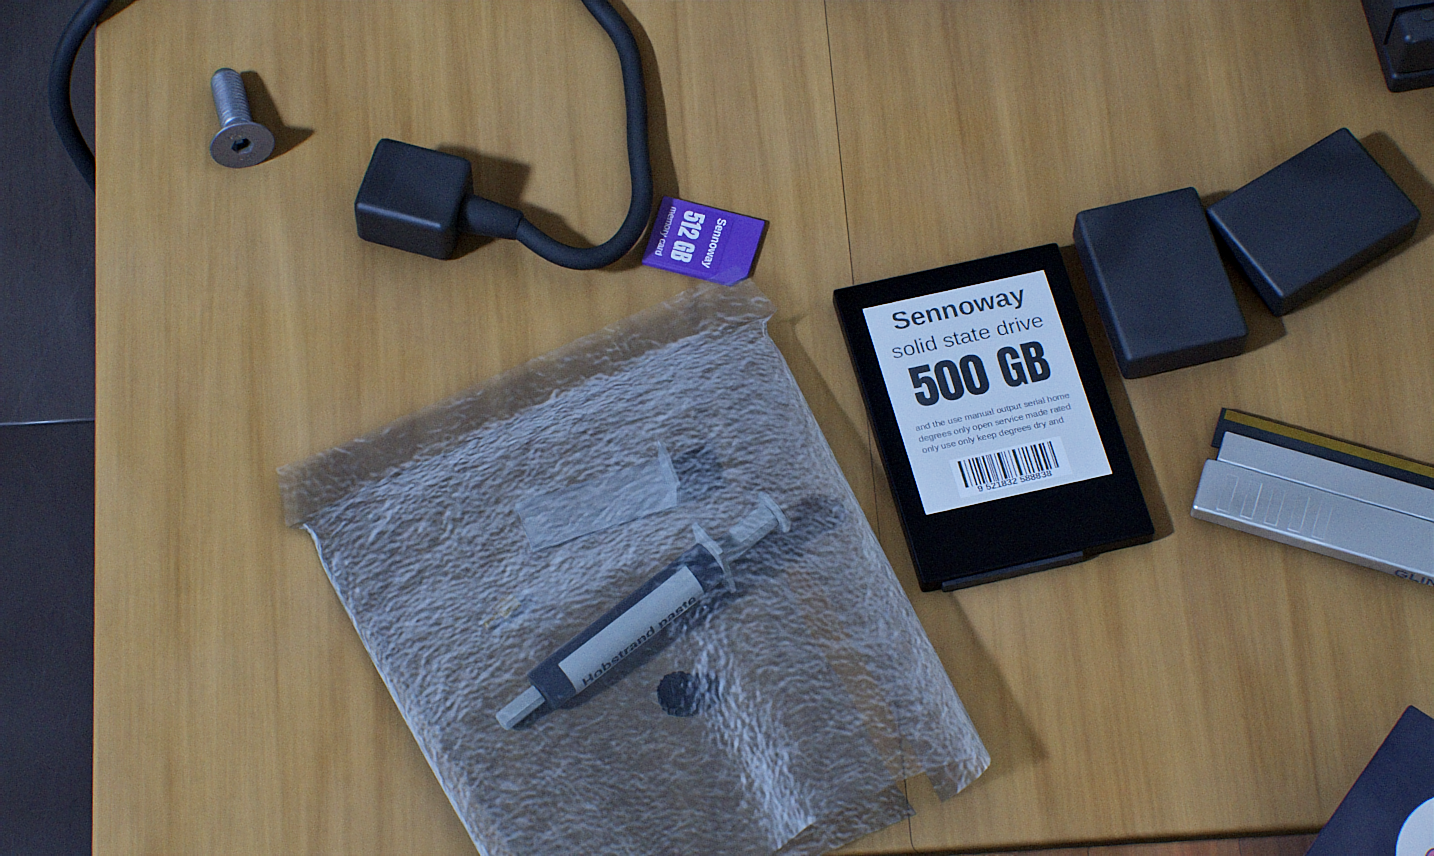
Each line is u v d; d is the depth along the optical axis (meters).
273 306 1.107
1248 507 1.074
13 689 1.860
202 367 1.097
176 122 1.136
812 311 1.109
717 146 1.135
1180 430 1.093
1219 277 1.101
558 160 1.132
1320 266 1.103
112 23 1.152
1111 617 1.065
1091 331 1.108
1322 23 1.159
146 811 1.033
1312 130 1.141
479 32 1.153
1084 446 1.082
